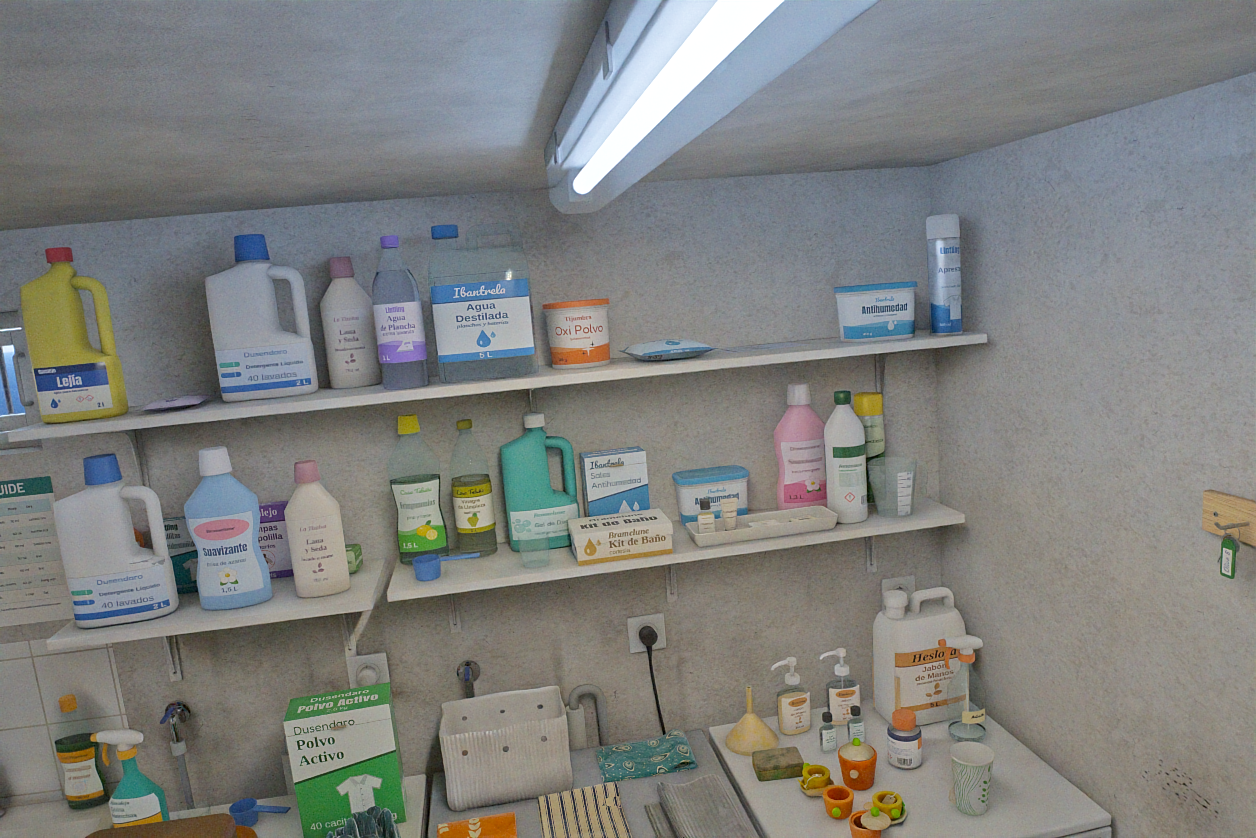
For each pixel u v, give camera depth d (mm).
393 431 1768
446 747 1642
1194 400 1234
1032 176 1544
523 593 1864
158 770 1778
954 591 1983
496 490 1823
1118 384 1387
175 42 641
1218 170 1146
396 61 753
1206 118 1155
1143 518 1362
